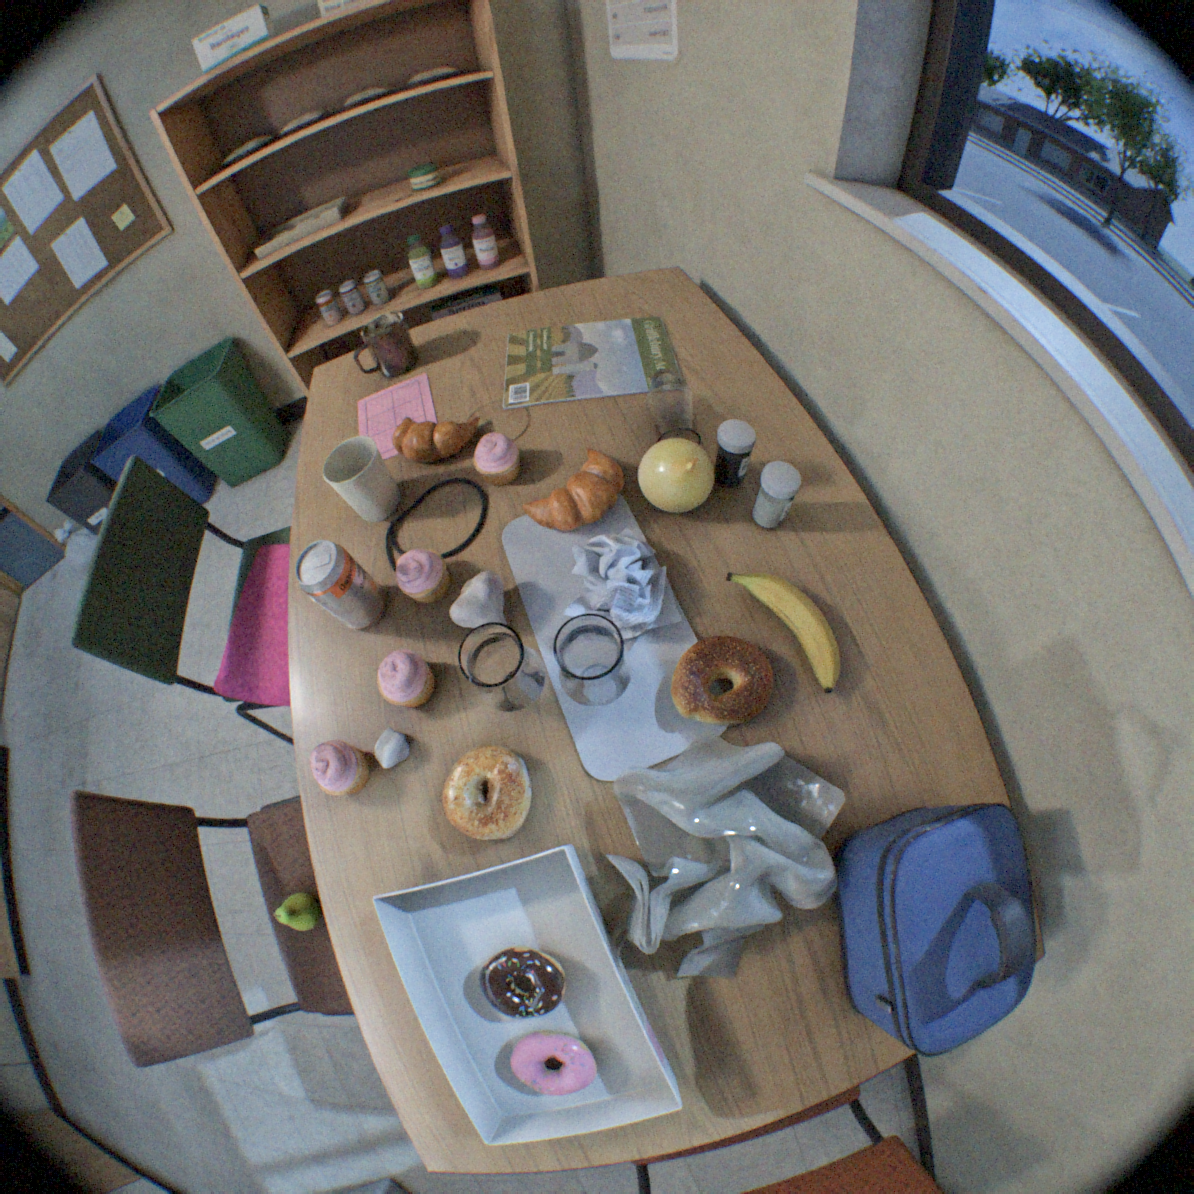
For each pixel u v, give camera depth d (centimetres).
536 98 98.5
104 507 138.8
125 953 30.4
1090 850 29.5
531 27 72.7
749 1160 60.8
